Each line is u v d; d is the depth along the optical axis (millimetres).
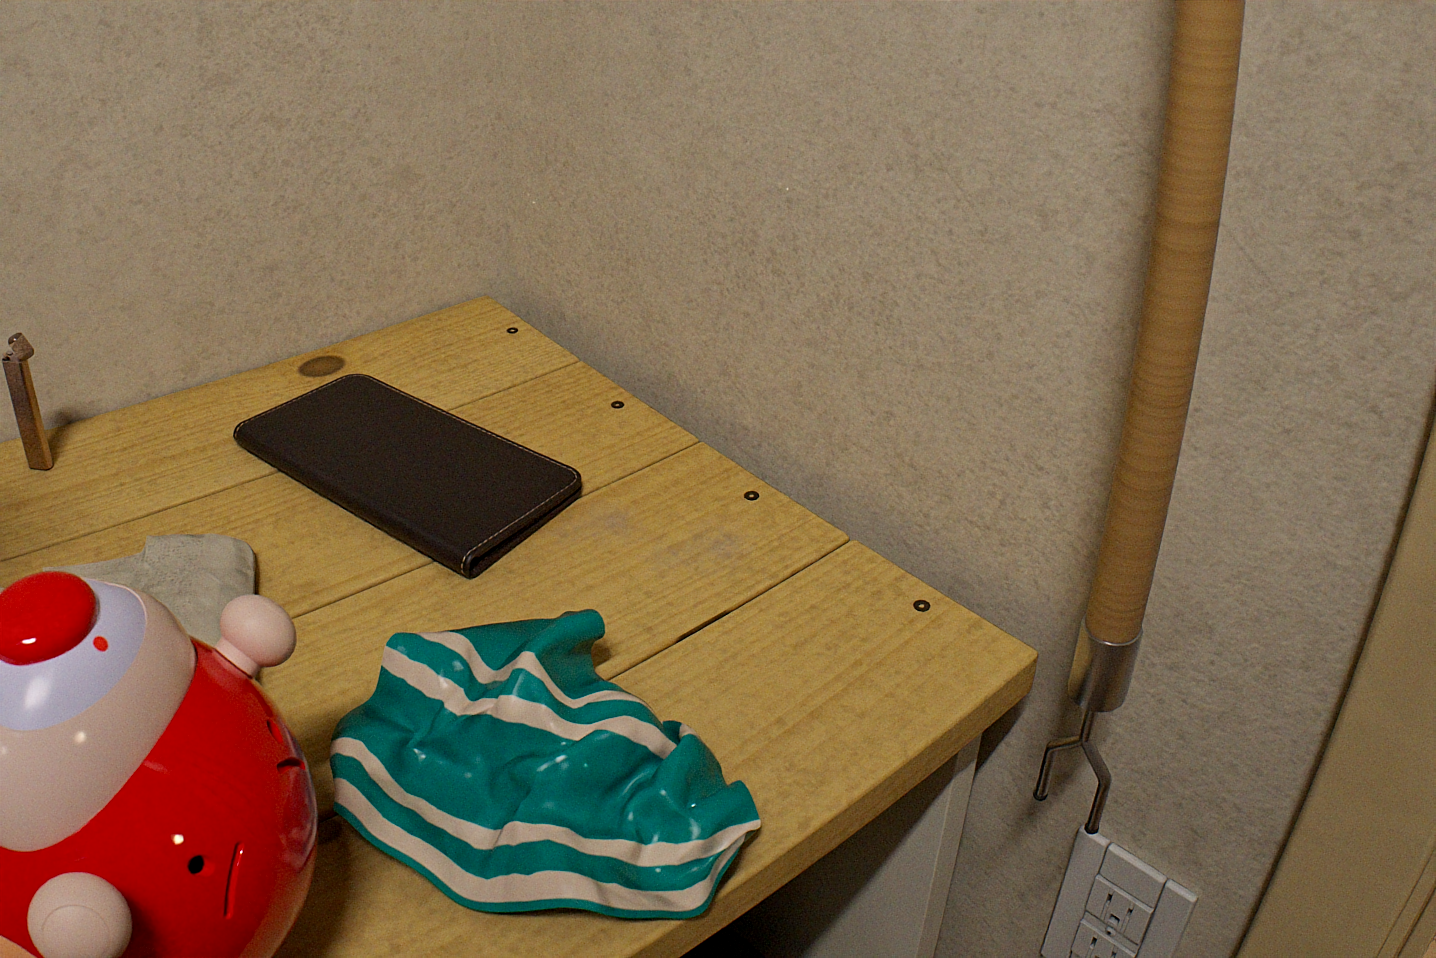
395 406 686
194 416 691
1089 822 411
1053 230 470
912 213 534
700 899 359
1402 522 352
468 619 519
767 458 649
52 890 244
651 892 362
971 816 548
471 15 810
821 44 566
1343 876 358
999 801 530
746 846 386
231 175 724
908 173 533
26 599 298
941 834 506
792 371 620
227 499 609
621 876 365
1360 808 353
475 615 522
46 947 236
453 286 838
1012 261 490
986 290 504
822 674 474
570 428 679
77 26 652
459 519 573
